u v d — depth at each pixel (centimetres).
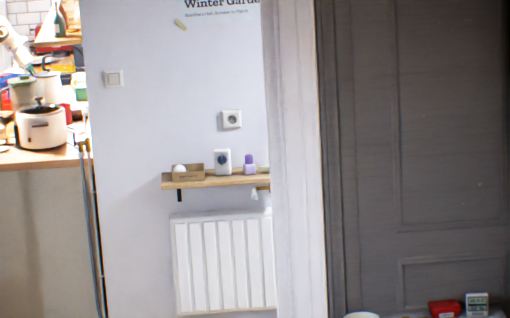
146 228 618.8
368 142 431.3
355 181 434.3
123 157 609.1
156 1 590.4
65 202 624.6
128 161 609.7
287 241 443.0
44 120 627.6
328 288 442.4
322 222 435.8
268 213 607.5
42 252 630.8
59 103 689.5
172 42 595.7
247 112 605.9
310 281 442.0
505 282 446.4
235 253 610.9
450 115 430.1
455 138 432.3
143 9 591.1
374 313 440.9
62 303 638.2
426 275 444.7
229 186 615.0
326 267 442.6
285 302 457.3
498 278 446.2
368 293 445.5
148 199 615.0
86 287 636.5
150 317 630.8
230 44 597.1
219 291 616.5
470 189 437.2
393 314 446.9
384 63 424.5
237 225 607.2
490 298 448.0
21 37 697.5
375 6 419.4
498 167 435.6
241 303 617.6
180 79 600.4
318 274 441.1
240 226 607.4
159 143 608.0
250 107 605.3
